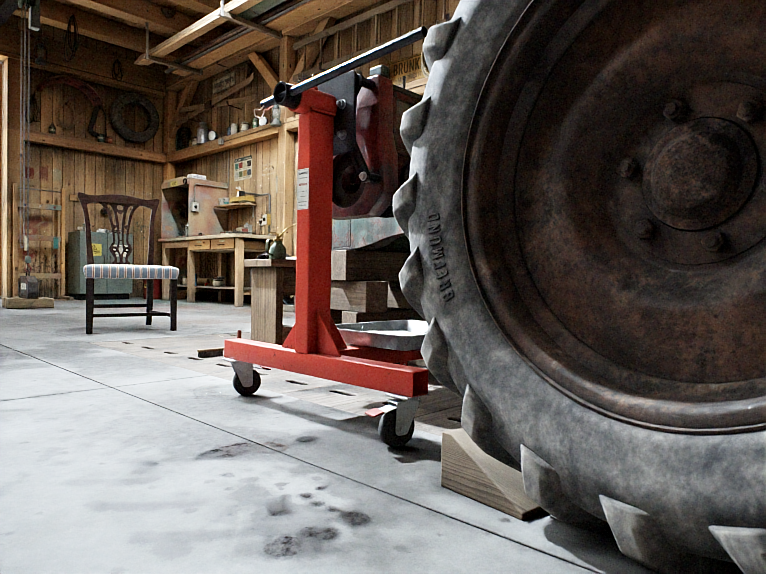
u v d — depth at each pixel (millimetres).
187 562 767
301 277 1542
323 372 1487
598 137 905
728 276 758
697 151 780
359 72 5706
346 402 1763
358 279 2302
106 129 8216
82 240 7451
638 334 826
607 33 866
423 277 1063
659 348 802
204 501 974
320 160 1540
